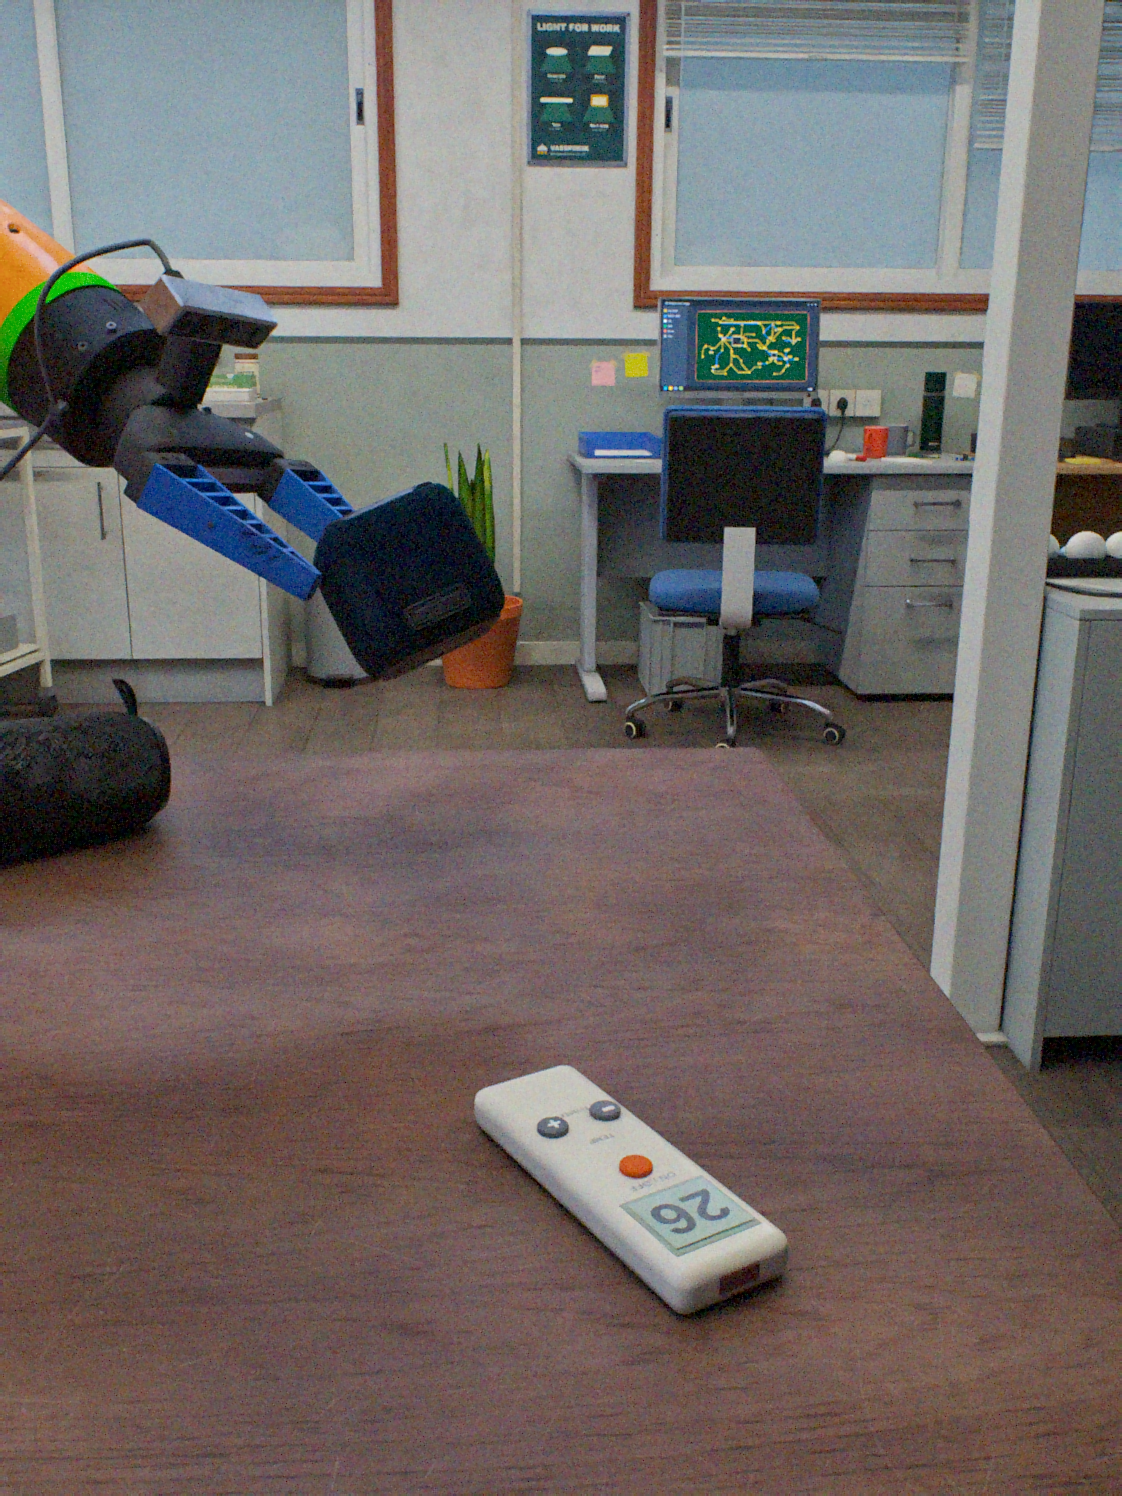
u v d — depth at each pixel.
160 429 0.822
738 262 4.658
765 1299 0.486
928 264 4.702
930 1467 0.413
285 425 4.644
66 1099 0.613
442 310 4.578
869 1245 0.516
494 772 1.094
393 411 4.655
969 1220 0.532
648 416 4.717
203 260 4.506
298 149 4.441
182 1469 0.411
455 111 4.417
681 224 4.613
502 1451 0.418
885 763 3.759
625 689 4.565
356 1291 0.489
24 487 3.973
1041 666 2.076
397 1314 0.477
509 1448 0.419
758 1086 0.628
